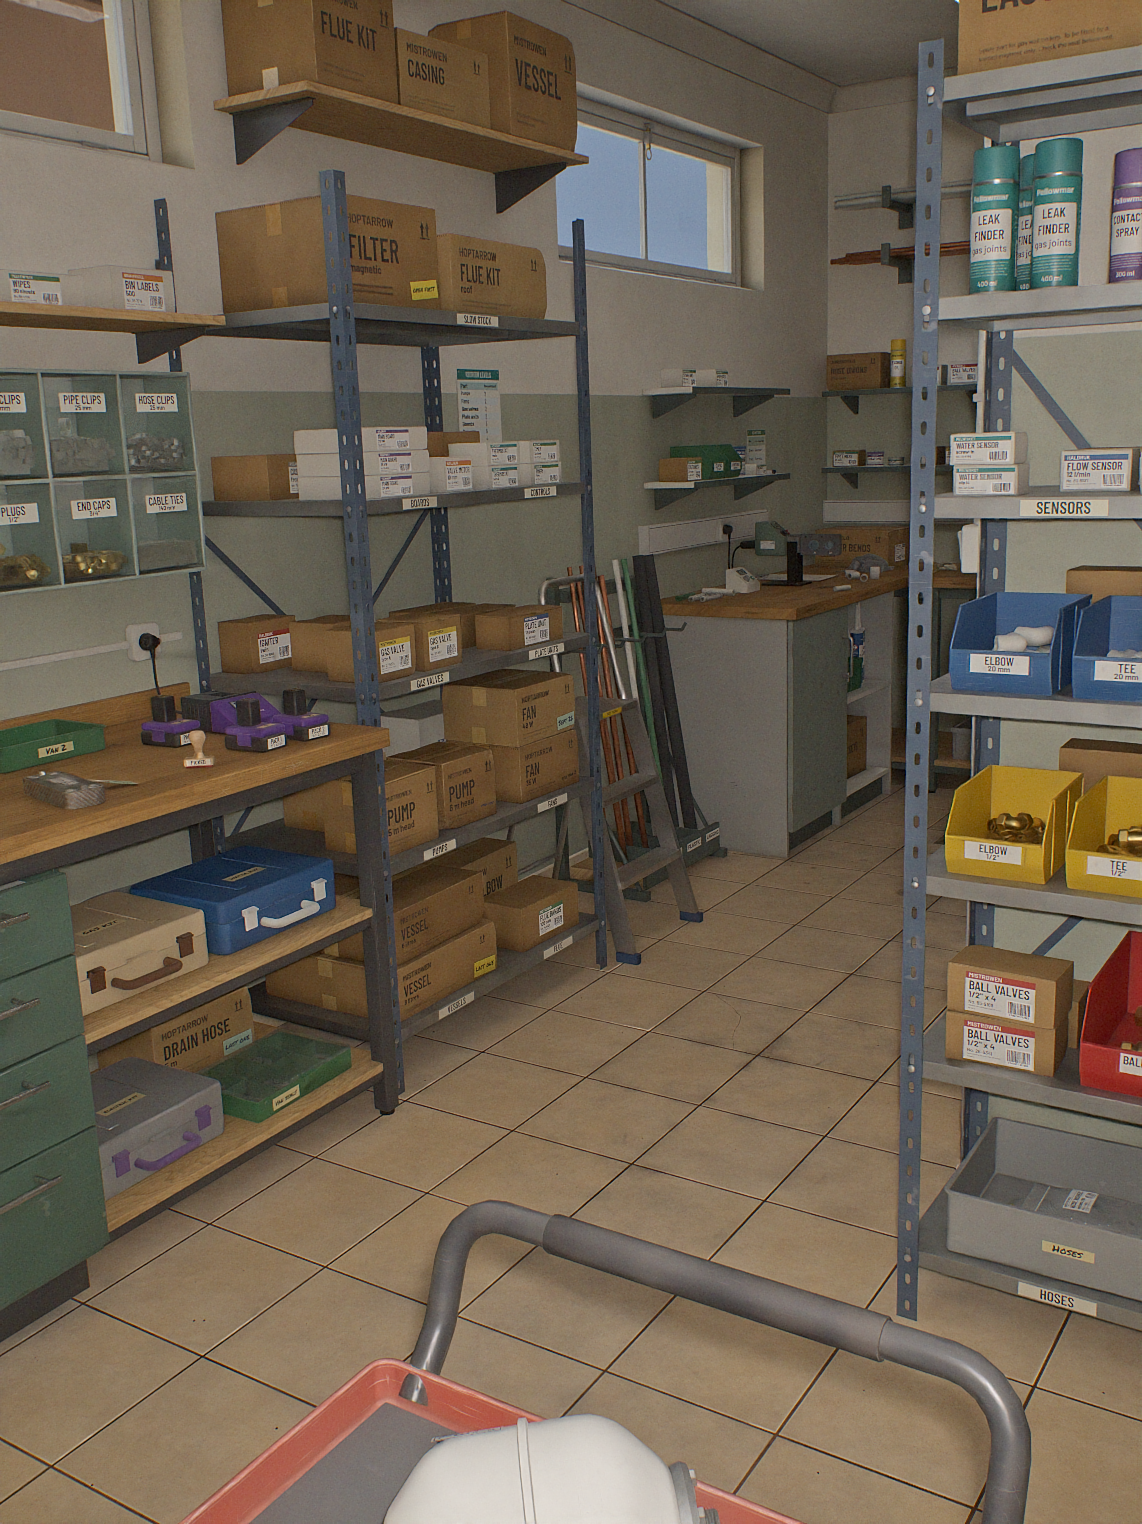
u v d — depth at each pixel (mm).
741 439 5648
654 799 4344
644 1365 2304
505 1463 755
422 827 3327
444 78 3503
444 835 3402
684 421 5244
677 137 5211
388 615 3933
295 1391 2271
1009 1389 814
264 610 3533
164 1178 2688
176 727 2872
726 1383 2253
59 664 3038
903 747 6026
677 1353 2331
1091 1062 2154
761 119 5542
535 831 4654
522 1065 3423
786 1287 890
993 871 2191
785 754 4922
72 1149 2437
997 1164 2594
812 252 6048
